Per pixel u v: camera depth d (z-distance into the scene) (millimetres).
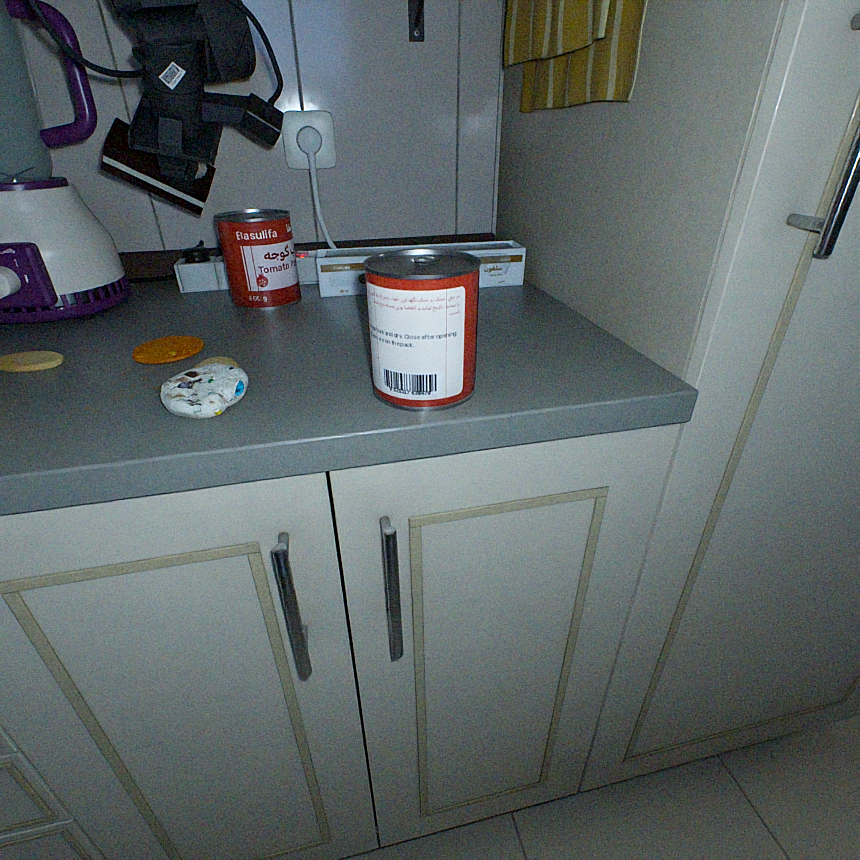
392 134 839
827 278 455
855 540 679
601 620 641
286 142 802
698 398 492
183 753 587
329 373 517
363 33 764
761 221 412
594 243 623
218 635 507
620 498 537
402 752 692
